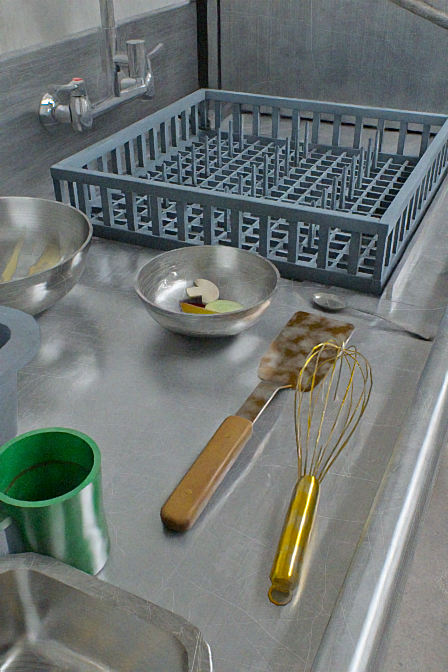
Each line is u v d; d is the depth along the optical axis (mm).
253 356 779
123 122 1352
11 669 470
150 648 436
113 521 580
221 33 1526
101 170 1121
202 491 579
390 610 440
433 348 674
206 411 699
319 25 1430
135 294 898
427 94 1409
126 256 989
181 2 1486
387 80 1428
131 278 934
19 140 1095
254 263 862
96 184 992
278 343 786
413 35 1365
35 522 478
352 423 682
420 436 561
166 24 1415
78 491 479
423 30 1353
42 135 1143
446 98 1397
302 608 509
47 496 562
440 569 1574
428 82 1396
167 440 663
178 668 428
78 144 1237
